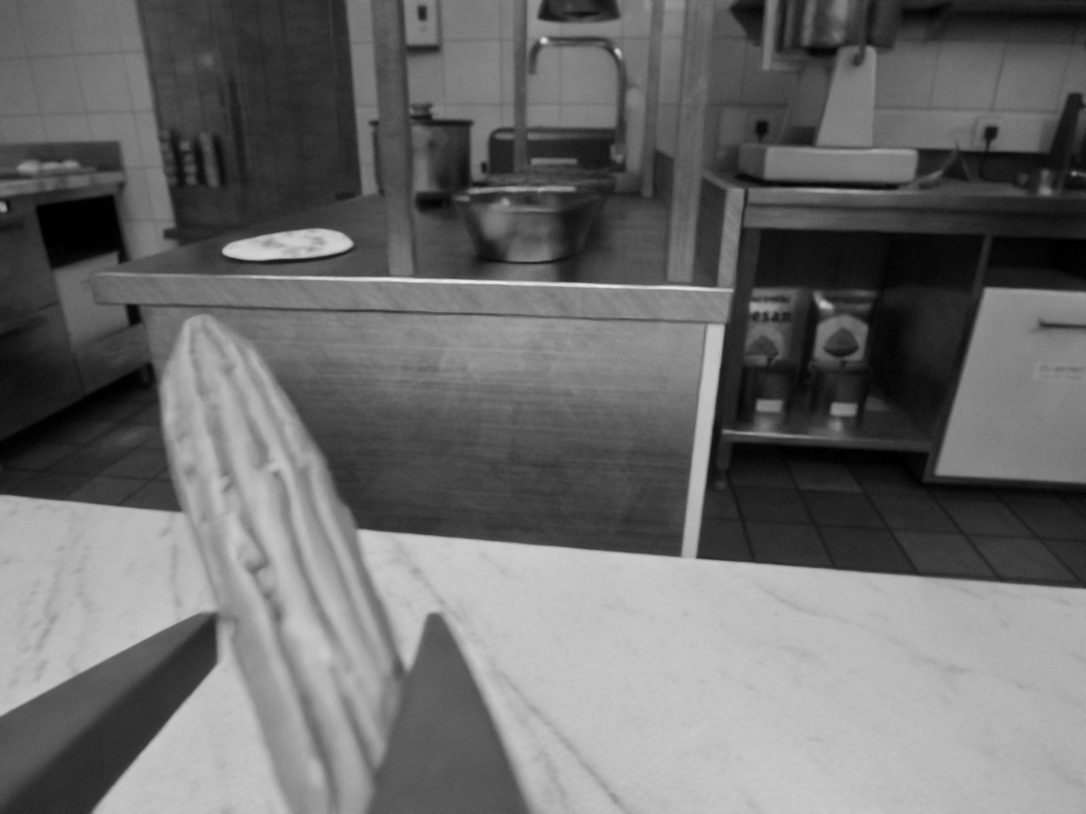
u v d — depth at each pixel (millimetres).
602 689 423
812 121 1773
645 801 351
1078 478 1916
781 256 2416
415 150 1212
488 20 2233
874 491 2091
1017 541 1830
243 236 950
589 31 2208
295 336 721
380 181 1272
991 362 1819
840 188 1734
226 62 2391
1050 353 1788
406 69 631
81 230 2687
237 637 146
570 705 411
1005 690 417
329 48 2329
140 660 133
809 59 1737
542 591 513
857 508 1999
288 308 705
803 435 1998
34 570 533
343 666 140
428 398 730
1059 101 2102
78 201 2639
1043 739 382
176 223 2659
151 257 802
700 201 791
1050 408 1847
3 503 629
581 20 1289
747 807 347
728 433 2020
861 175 1684
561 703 413
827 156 1677
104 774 113
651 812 345
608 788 358
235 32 2309
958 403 1877
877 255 2369
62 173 2377
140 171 2594
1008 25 2040
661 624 479
